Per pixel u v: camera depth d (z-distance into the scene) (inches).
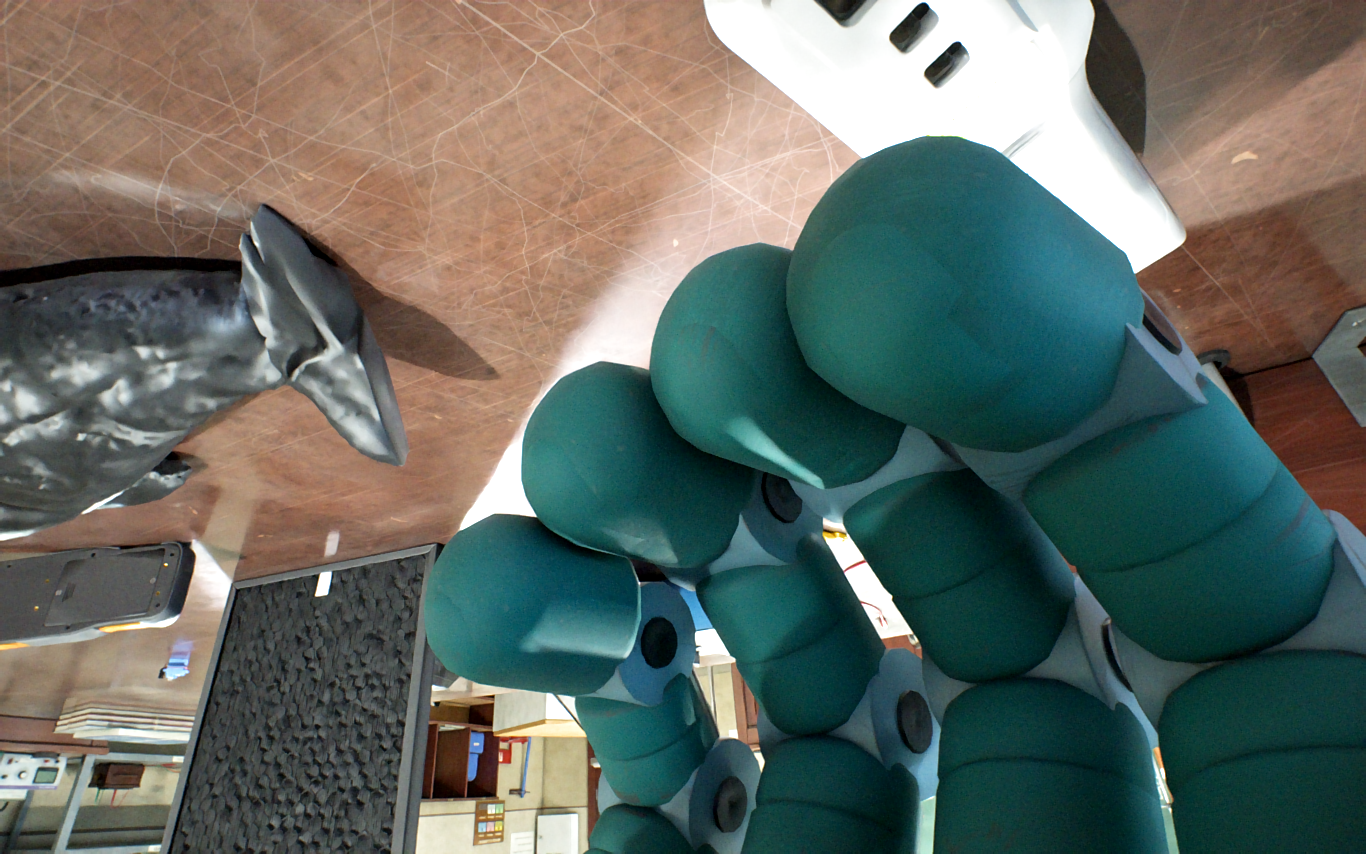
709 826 2.94
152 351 9.23
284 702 20.52
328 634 21.30
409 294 11.19
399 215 9.67
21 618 19.01
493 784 198.07
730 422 2.17
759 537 2.73
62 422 9.10
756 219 10.28
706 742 3.07
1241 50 8.01
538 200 9.65
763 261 2.20
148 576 19.51
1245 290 12.49
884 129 6.45
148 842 115.45
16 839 101.62
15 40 6.88
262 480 16.85
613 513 2.44
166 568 19.62
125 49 7.11
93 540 19.74
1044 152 7.28
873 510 2.60
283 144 8.43
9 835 101.24
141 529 19.20
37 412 8.88
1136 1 7.43
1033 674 2.46
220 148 8.38
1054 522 2.06
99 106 7.68
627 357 13.26
